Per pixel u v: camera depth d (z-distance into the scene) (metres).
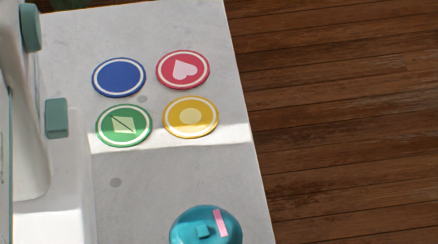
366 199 1.853
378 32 2.151
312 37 2.147
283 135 1.963
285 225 1.819
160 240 0.908
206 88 1.033
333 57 2.104
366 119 1.985
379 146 1.937
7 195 0.650
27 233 0.823
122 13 1.114
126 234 0.913
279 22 2.181
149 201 0.938
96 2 2.243
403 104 2.009
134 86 1.035
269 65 2.094
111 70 1.052
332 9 2.204
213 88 1.033
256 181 0.950
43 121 0.818
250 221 0.919
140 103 1.022
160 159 0.971
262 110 2.009
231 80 1.040
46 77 1.051
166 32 1.092
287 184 1.882
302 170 1.903
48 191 0.852
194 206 0.881
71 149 0.882
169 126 0.997
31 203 0.843
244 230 0.912
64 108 0.830
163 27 1.097
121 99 1.026
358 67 2.082
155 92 1.032
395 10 2.196
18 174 0.802
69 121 0.905
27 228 0.826
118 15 1.112
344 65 2.087
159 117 1.008
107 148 0.983
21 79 0.732
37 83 0.804
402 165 1.904
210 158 0.970
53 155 0.878
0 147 0.647
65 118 0.822
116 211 0.931
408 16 2.182
